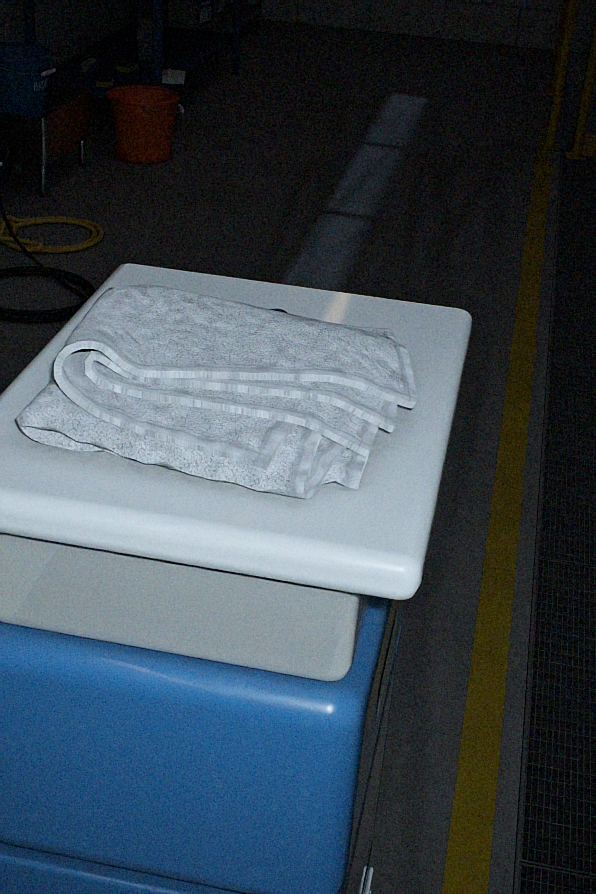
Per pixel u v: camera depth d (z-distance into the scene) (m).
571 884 2.031
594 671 2.480
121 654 0.674
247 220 4.637
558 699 2.406
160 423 0.644
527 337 3.870
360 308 0.843
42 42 5.618
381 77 6.755
